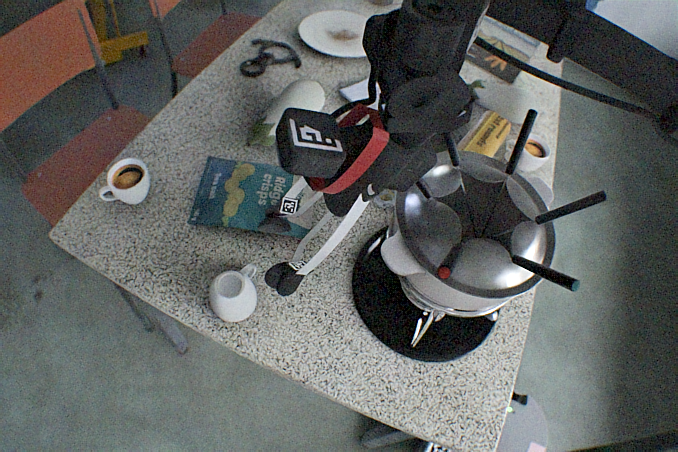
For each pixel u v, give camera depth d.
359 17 0.996
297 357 0.554
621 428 1.205
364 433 1.135
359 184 0.365
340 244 0.657
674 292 1.544
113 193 0.614
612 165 1.931
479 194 0.565
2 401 1.044
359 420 1.182
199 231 0.642
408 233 0.451
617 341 1.394
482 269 0.423
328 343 0.569
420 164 0.366
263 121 0.714
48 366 1.136
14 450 0.972
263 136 0.714
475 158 0.523
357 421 1.180
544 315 1.432
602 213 1.740
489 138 0.740
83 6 0.894
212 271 0.608
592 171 1.883
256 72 0.843
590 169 1.888
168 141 0.734
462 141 0.735
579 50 0.281
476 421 0.525
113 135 1.099
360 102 0.346
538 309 1.443
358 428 1.168
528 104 0.802
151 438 1.077
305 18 0.963
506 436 1.038
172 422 1.112
